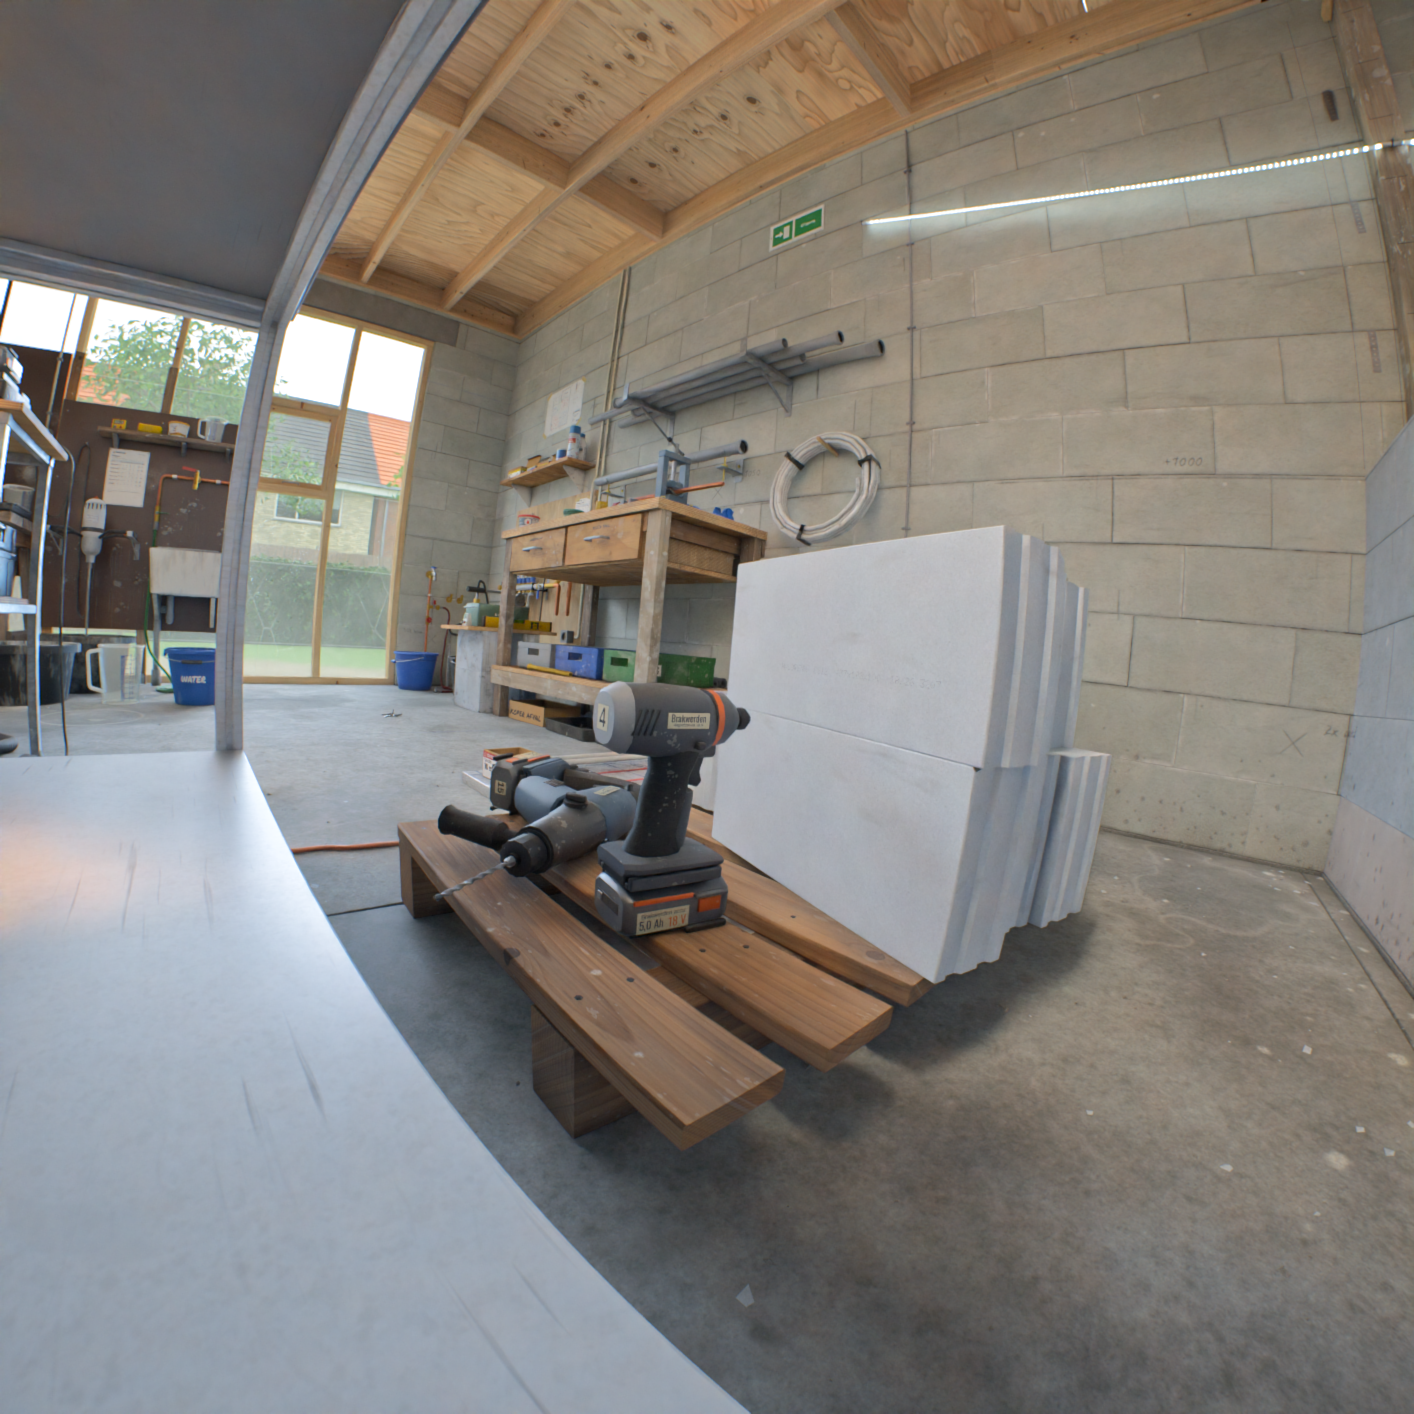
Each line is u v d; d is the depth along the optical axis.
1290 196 0.892
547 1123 0.404
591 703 2.128
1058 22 1.188
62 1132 0.103
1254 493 1.103
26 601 0.936
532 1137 0.386
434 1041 0.483
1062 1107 0.424
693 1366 0.089
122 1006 0.163
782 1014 0.417
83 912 0.213
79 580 2.167
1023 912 0.577
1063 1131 0.393
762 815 0.734
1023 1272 0.264
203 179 0.320
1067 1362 0.197
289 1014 0.192
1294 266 0.929
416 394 3.485
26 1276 0.065
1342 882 0.855
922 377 1.778
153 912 0.234
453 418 3.640
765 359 2.021
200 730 1.628
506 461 3.910
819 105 1.823
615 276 3.038
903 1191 0.348
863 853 0.563
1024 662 0.451
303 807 1.080
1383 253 0.768
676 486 1.990
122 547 2.307
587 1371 0.085
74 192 0.289
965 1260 0.281
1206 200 1.050
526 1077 0.457
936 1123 0.421
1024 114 1.370
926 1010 0.605
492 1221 0.124
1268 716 1.106
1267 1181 0.288
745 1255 0.295
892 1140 0.404
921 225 1.712
